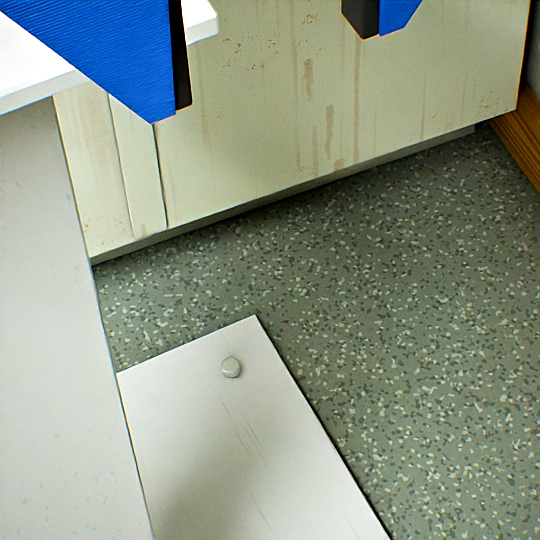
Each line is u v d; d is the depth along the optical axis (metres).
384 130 1.380
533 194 1.505
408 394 1.361
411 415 1.346
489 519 1.276
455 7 1.286
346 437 1.335
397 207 1.502
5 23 0.549
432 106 1.382
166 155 1.281
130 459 0.878
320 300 1.432
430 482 1.302
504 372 1.371
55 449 0.831
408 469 1.311
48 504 0.873
